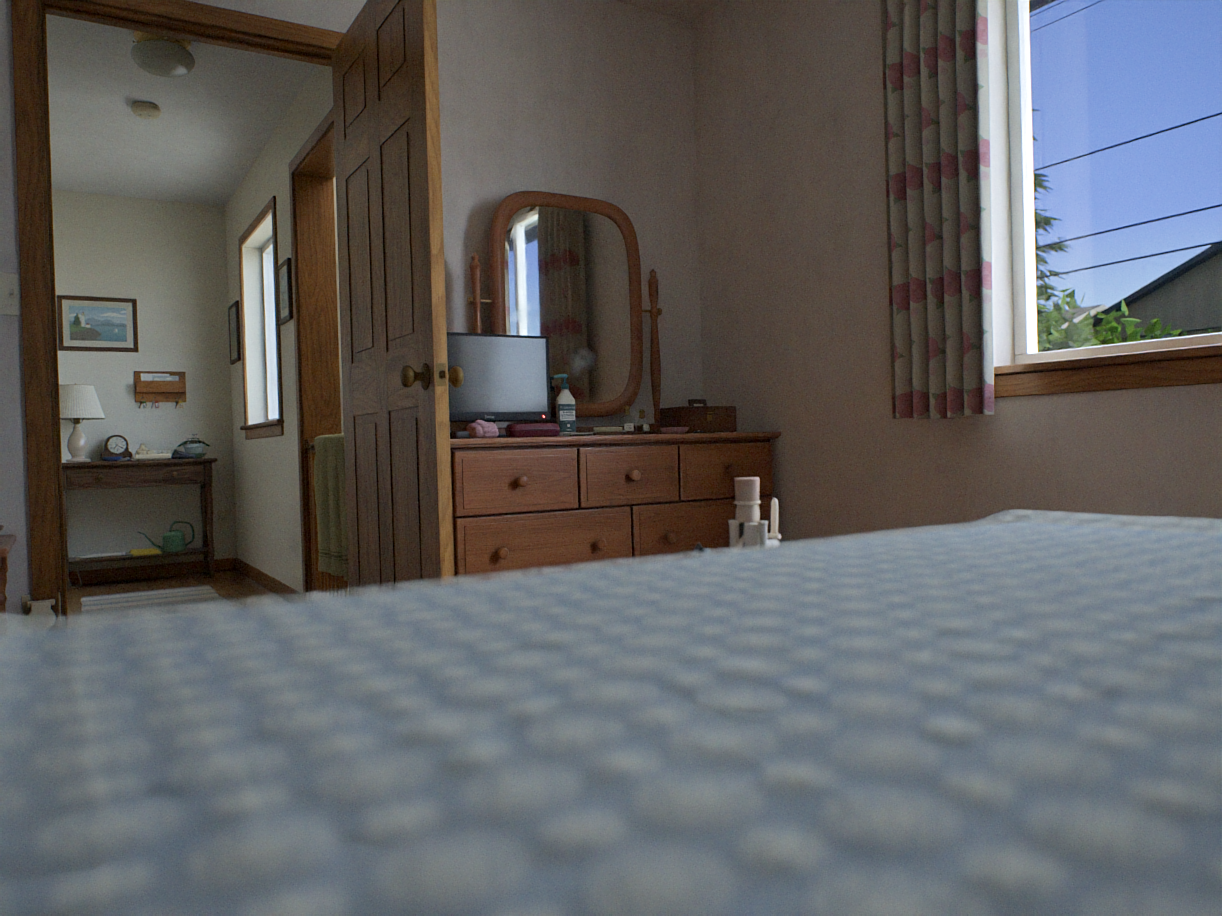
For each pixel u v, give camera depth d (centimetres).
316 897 26.0
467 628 62.3
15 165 240.4
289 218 441.2
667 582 80.4
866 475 287.9
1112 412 219.9
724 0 339.8
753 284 331.3
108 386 567.0
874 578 81.3
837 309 296.2
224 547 602.3
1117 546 99.8
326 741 39.4
